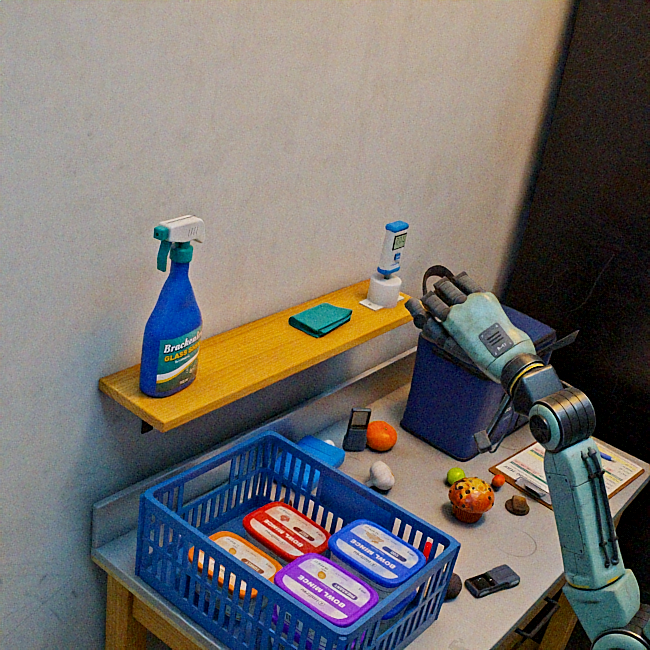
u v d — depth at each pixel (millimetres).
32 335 1233
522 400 1194
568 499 1161
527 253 2300
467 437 1886
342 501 1528
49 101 1103
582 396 1159
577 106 2118
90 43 1116
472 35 1841
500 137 2120
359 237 1803
